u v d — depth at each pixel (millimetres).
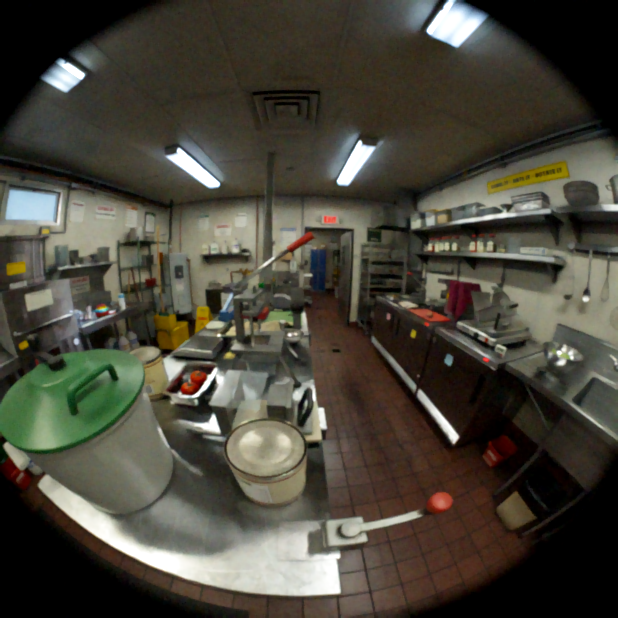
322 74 672
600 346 361
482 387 883
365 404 1773
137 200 2348
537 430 700
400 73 559
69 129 446
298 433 350
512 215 945
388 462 1067
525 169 818
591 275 463
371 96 844
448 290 1722
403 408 1655
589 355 440
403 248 3395
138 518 151
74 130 494
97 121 565
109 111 540
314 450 458
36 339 188
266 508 271
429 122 989
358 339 3429
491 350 965
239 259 3705
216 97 818
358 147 1540
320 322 4352
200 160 1787
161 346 2530
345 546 146
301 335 1245
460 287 1523
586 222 423
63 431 113
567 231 614
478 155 1207
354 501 783
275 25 273
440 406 1253
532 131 513
